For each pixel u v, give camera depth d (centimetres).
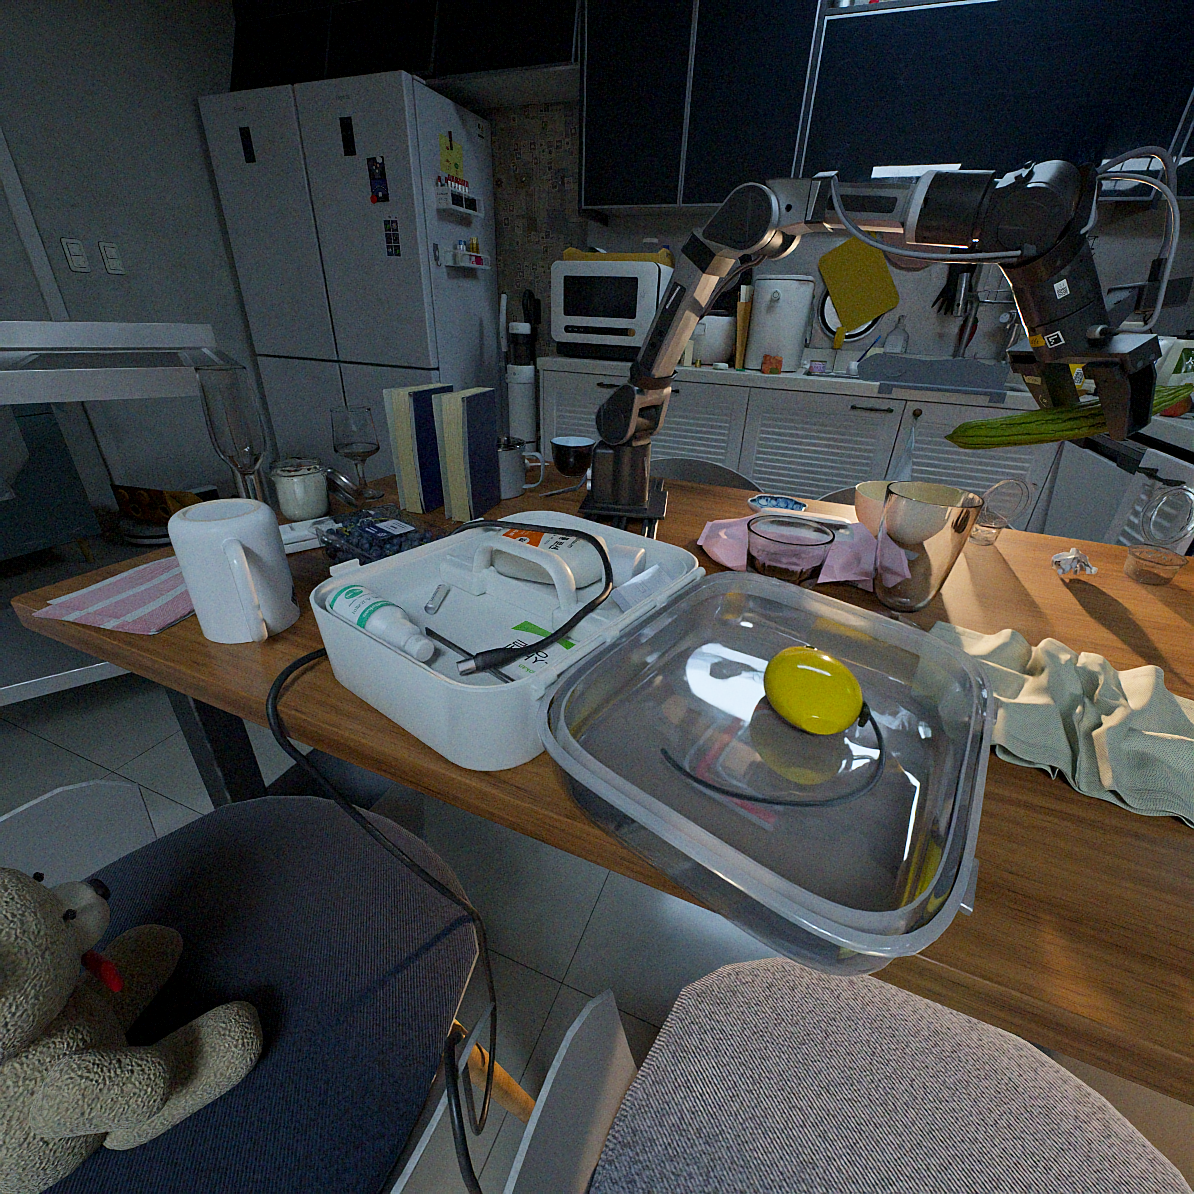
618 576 51.6
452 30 232.0
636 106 222.8
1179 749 40.4
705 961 97.0
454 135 251.8
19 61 203.9
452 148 251.0
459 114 252.1
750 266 63.3
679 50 210.3
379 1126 38.9
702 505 93.4
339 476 79.3
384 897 54.1
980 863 32.8
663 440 253.0
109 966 34.4
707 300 68.8
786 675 40.5
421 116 231.6
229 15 265.1
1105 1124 40.5
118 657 50.9
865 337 255.2
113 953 43.2
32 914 30.4
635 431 77.0
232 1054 38.6
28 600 56.0
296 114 242.2
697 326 241.5
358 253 258.2
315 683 45.8
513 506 88.9
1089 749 40.9
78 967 32.5
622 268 235.7
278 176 256.7
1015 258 47.0
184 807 121.7
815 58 197.1
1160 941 28.9
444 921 52.3
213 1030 39.0
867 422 219.4
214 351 140.8
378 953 49.4
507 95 259.0
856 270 242.5
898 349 246.8
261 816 62.0
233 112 251.6
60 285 228.1
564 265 244.1
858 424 220.7
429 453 82.1
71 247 227.9
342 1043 43.2
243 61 267.7
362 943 50.1
